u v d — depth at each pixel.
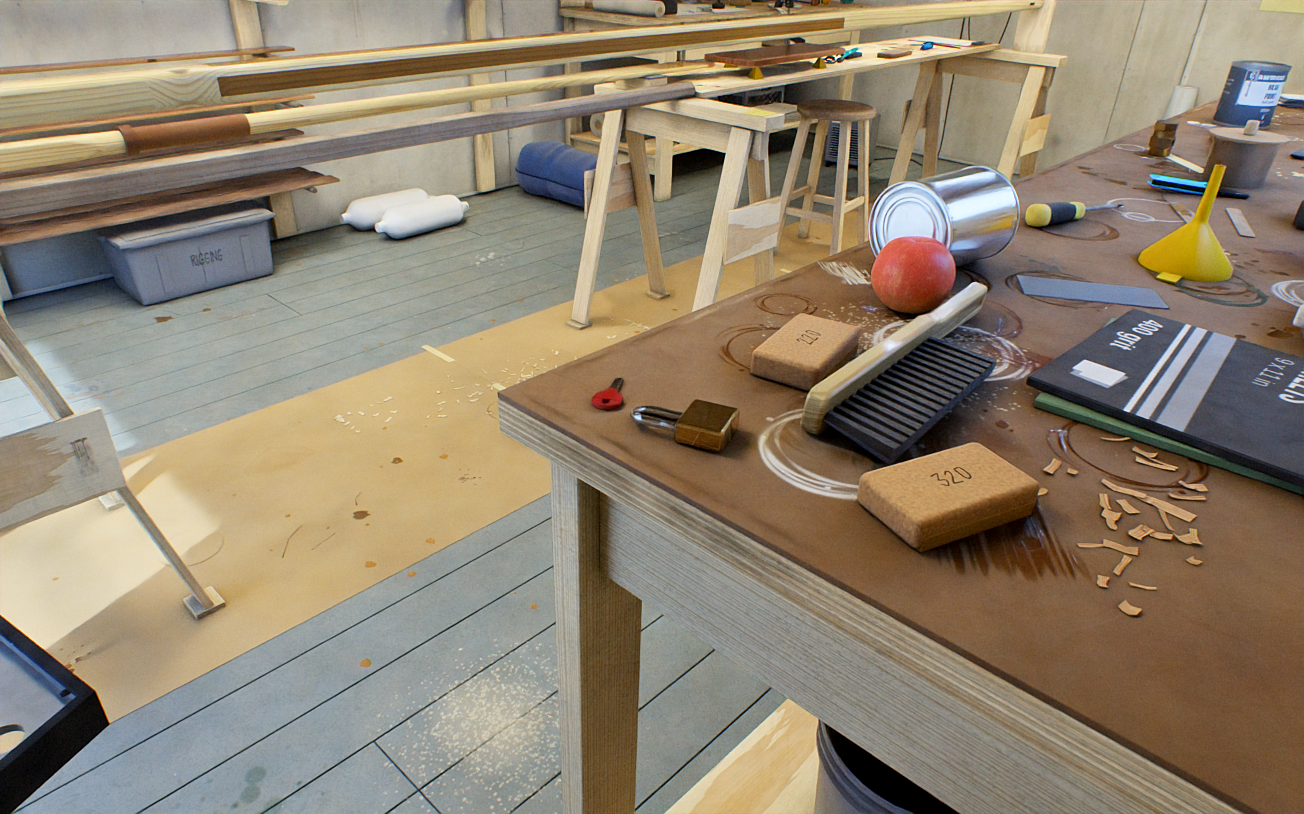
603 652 0.885
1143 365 0.767
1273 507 0.612
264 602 1.799
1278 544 0.574
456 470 2.246
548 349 2.884
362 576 1.878
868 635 0.532
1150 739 0.432
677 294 3.334
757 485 0.621
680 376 0.766
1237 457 0.642
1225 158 1.385
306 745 1.493
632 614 0.899
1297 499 0.621
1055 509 0.603
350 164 3.896
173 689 1.591
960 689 0.496
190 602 1.774
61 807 1.377
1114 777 0.445
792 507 0.598
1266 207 1.297
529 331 3.005
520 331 3.004
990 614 0.509
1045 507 0.605
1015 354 0.822
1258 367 0.770
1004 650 0.484
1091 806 0.527
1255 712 0.449
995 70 3.985
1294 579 0.543
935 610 0.511
